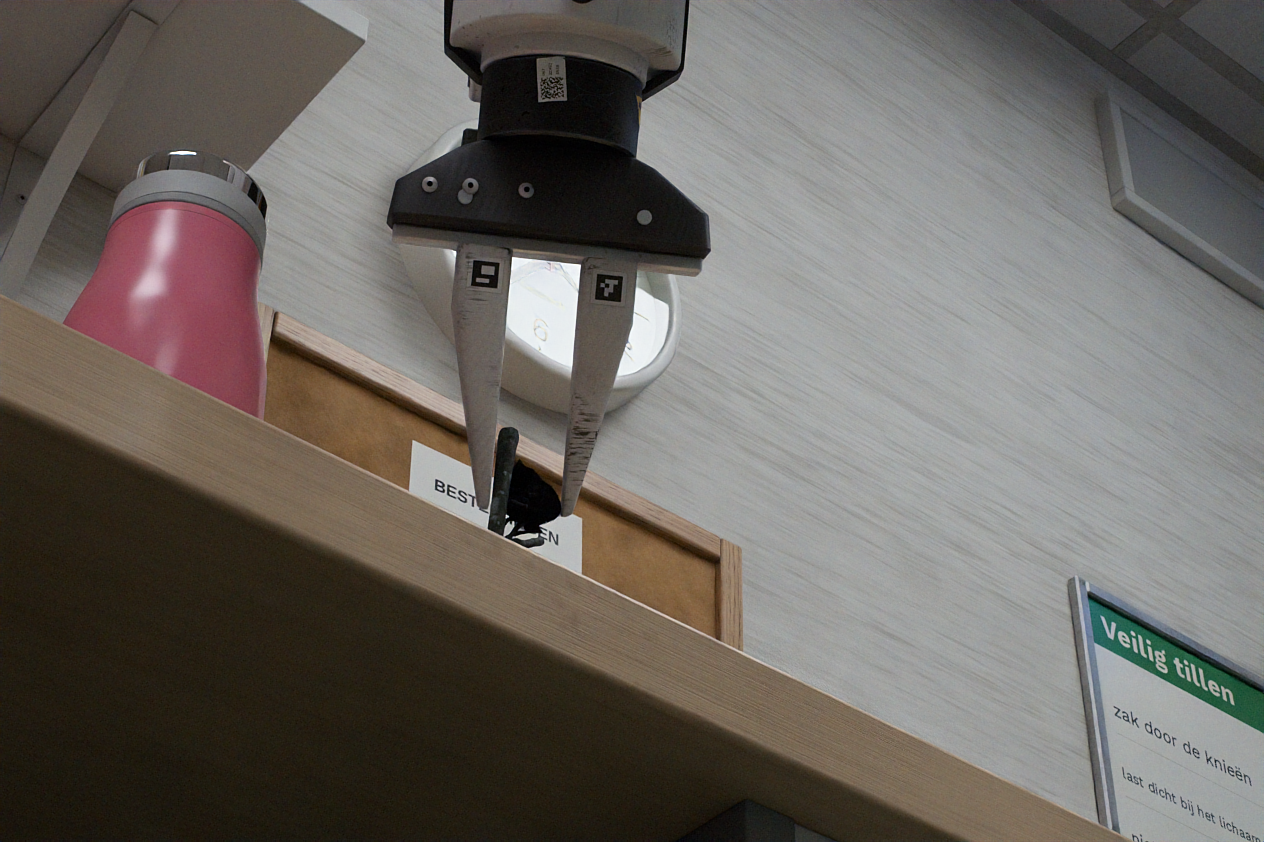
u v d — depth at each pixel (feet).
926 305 7.003
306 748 1.948
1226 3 8.563
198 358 2.315
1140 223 8.260
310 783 1.992
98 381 1.673
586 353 2.727
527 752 1.948
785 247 6.651
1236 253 8.582
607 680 1.865
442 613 1.793
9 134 4.856
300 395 4.975
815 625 5.816
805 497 6.075
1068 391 7.302
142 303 2.340
